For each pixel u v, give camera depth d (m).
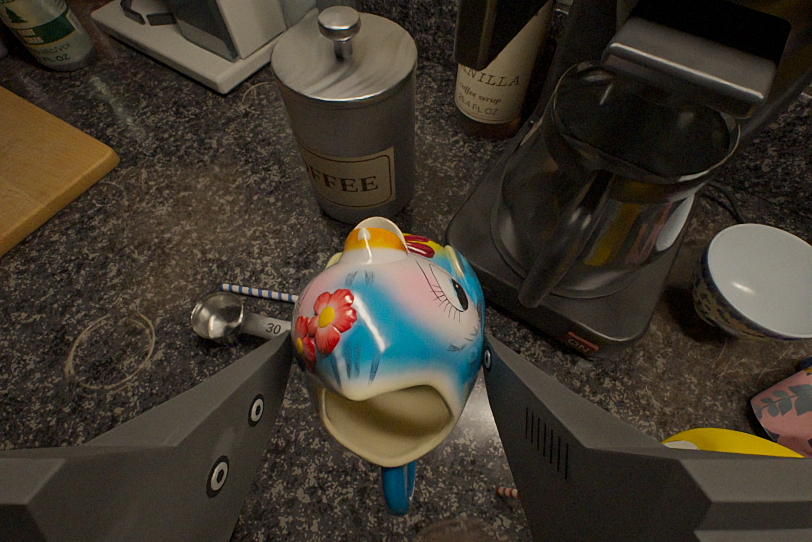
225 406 0.082
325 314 0.087
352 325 0.084
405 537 0.248
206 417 0.076
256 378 0.096
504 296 0.298
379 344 0.083
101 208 0.370
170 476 0.066
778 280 0.300
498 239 0.301
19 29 0.411
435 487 0.261
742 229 0.292
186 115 0.430
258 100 0.441
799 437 0.258
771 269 0.302
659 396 0.289
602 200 0.185
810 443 0.254
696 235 0.357
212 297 0.303
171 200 0.374
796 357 0.303
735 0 0.121
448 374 0.104
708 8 0.115
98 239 0.353
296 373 0.297
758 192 0.372
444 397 0.108
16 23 0.406
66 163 0.375
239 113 0.431
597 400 0.288
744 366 0.300
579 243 0.182
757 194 0.374
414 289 0.094
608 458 0.065
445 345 0.098
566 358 0.303
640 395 0.290
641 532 0.058
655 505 0.055
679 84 0.105
